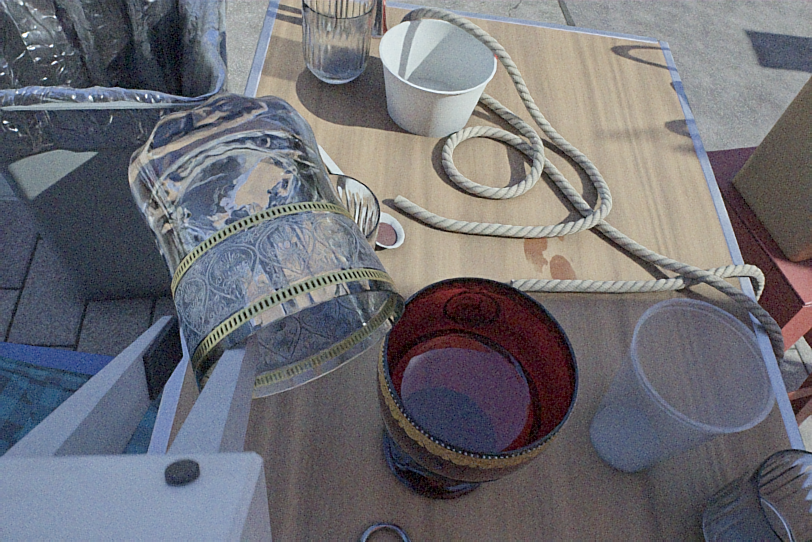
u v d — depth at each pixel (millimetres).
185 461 114
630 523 469
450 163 646
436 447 352
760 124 1721
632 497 480
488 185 650
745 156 917
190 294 223
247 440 470
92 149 833
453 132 684
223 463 116
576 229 611
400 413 358
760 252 820
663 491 486
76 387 684
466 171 657
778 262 802
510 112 702
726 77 1831
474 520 457
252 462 117
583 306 577
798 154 770
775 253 810
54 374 687
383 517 451
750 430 525
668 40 1902
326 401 495
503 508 464
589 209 633
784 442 522
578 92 756
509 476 479
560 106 736
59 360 710
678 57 1855
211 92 807
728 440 517
